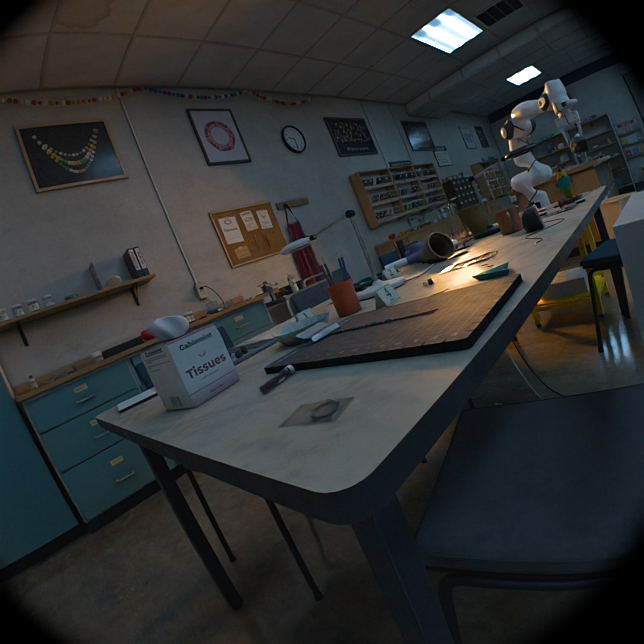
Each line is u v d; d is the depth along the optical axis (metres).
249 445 0.368
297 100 4.295
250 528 1.434
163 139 3.079
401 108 5.951
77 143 2.590
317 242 4.043
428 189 5.631
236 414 0.491
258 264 3.477
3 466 1.661
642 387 0.571
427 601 0.348
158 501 1.986
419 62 4.595
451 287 0.764
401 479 0.257
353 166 4.738
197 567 1.296
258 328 2.746
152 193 2.933
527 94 7.994
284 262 3.687
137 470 2.021
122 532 1.762
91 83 2.684
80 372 1.907
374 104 5.414
